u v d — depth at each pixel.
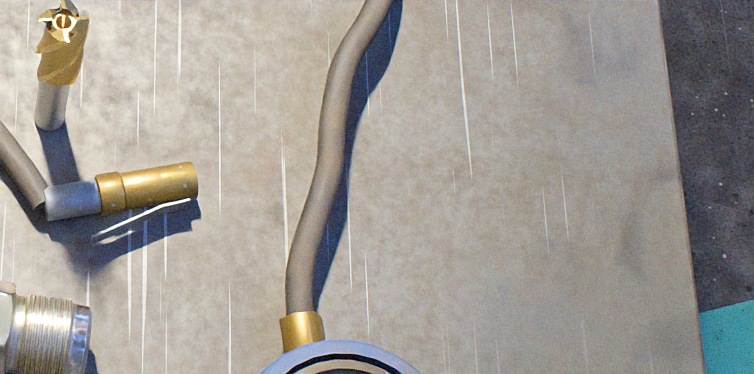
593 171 0.669
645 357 0.639
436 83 0.680
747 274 1.606
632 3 0.701
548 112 0.678
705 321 1.570
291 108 0.672
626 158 0.672
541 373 0.634
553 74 0.685
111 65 0.674
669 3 1.721
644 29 0.697
